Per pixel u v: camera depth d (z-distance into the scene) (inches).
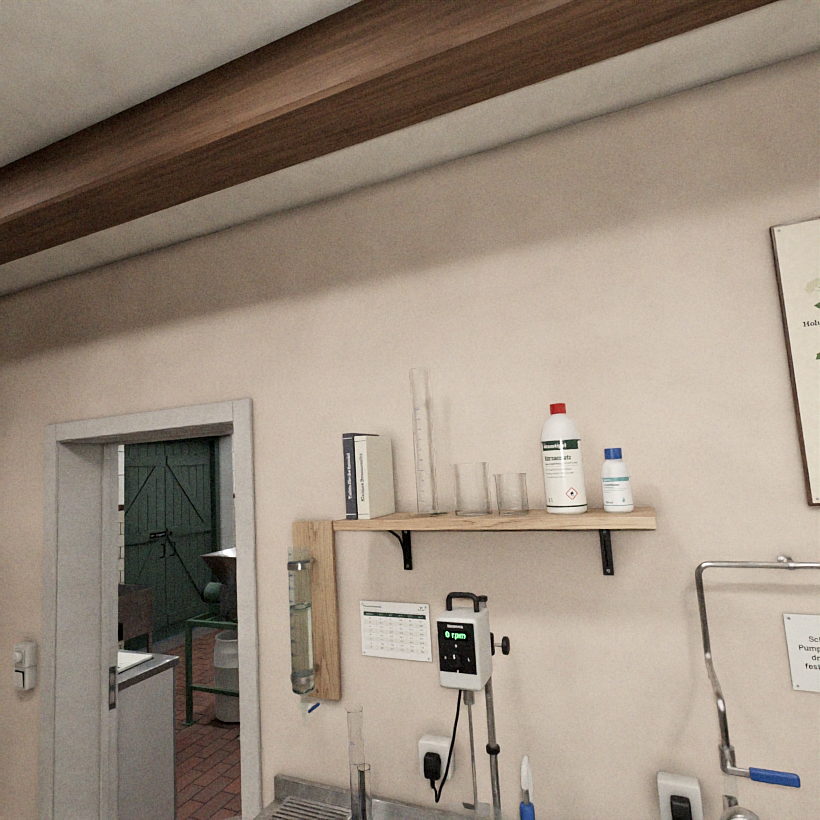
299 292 66.04
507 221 55.73
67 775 78.76
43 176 52.12
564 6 32.49
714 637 45.29
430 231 59.31
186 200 52.55
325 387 63.37
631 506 44.59
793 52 45.58
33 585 82.51
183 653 221.45
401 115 41.70
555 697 50.11
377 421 60.15
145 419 74.56
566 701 49.69
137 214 54.74
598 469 50.14
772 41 44.20
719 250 47.44
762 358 45.46
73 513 83.43
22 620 82.93
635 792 46.79
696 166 48.74
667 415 48.11
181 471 258.93
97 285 81.89
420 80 38.03
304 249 66.24
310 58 39.60
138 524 234.27
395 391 59.52
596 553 49.64
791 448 44.12
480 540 54.23
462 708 53.64
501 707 52.07
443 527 47.66
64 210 53.11
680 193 49.12
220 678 158.17
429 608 55.89
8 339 90.26
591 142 52.81
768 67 46.99
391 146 55.62
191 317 73.23
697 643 45.76
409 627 56.42
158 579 240.87
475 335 56.18
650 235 49.89
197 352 72.26
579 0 32.12
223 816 113.63
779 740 42.91
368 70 37.38
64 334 84.23
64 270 82.70
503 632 52.56
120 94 45.92
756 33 43.24
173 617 245.17
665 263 49.17
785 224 45.07
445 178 59.06
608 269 51.20
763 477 44.76
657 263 49.45
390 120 42.22
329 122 42.04
